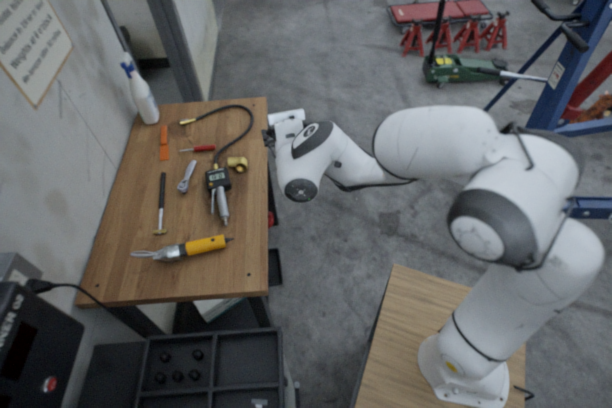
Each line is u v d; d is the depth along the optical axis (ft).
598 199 6.722
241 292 3.419
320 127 2.461
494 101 6.905
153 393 3.032
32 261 2.978
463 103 9.445
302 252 6.966
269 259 6.229
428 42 11.203
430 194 7.688
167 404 3.094
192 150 4.592
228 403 3.081
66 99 3.584
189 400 3.106
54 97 3.406
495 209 1.398
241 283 3.467
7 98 2.850
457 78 9.806
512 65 10.376
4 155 2.777
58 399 2.457
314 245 7.049
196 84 8.659
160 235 3.833
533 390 5.396
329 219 7.404
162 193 4.121
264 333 3.354
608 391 5.356
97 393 3.168
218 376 3.213
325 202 7.670
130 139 4.764
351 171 2.563
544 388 5.407
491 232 1.408
